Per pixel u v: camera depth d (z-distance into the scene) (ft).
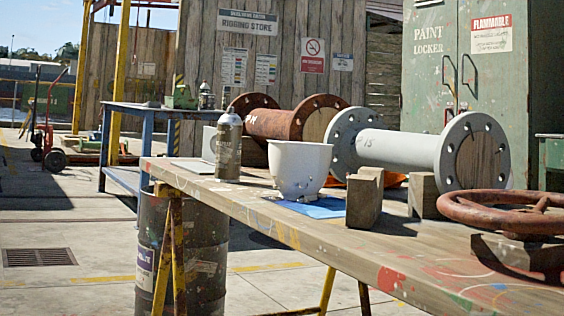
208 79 23.898
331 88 26.605
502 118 9.535
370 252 2.641
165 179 5.277
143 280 6.930
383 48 28.681
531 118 9.101
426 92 11.293
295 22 26.186
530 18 9.378
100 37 44.859
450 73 10.774
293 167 3.909
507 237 2.545
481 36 10.197
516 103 9.317
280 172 3.952
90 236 12.212
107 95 44.285
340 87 26.847
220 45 24.338
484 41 10.119
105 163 17.967
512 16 9.626
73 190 17.716
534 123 9.098
